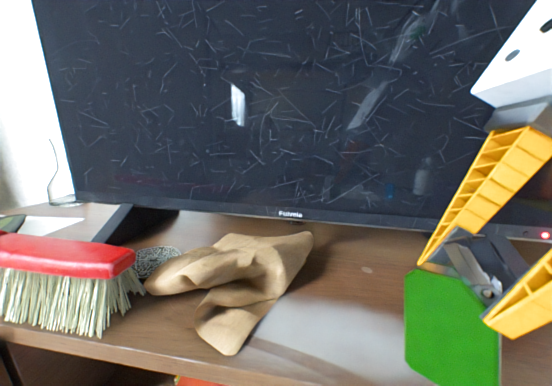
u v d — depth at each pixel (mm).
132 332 162
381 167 246
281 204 277
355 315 187
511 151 103
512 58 105
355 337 165
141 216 328
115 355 153
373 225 267
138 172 296
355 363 145
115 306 177
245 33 230
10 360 179
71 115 288
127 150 289
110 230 279
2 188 627
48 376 206
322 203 269
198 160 278
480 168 115
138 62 256
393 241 339
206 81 250
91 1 245
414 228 261
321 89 234
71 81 275
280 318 180
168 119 269
